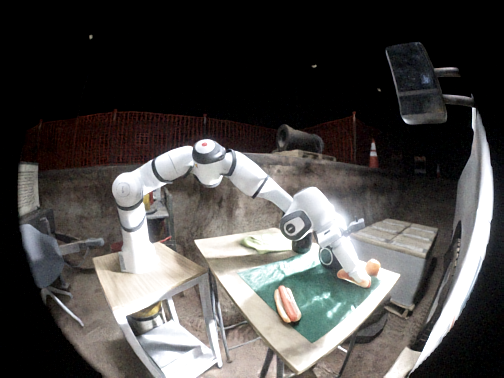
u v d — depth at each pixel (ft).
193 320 3.804
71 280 3.707
